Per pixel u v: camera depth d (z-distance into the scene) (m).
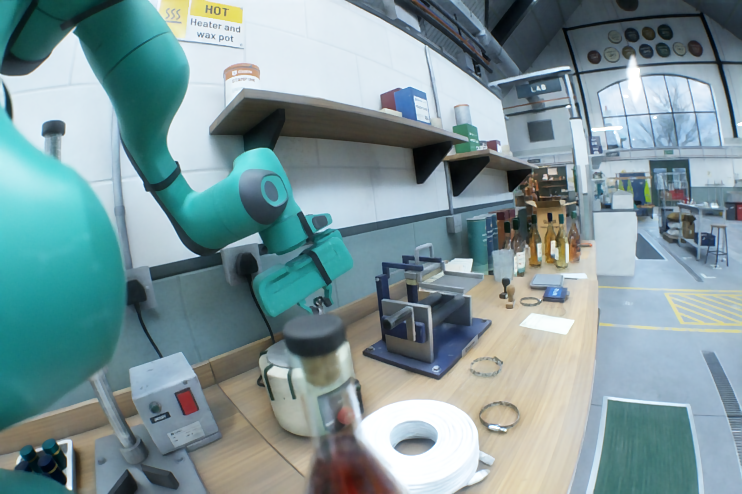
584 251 1.636
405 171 1.154
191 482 0.278
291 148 0.769
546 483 0.241
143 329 0.452
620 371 1.357
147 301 0.472
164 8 0.448
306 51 0.782
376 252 1.031
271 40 0.689
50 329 0.053
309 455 0.366
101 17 0.151
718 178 5.711
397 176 1.116
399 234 1.127
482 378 0.508
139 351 0.483
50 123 0.215
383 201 1.056
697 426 0.651
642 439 0.801
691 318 1.516
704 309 1.531
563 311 0.713
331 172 0.877
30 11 0.071
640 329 1.715
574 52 8.941
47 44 0.121
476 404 0.436
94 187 0.414
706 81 4.993
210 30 0.552
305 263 0.505
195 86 0.555
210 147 0.602
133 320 0.479
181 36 0.500
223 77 0.556
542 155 11.368
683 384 0.961
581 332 0.577
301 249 0.804
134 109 0.239
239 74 0.532
